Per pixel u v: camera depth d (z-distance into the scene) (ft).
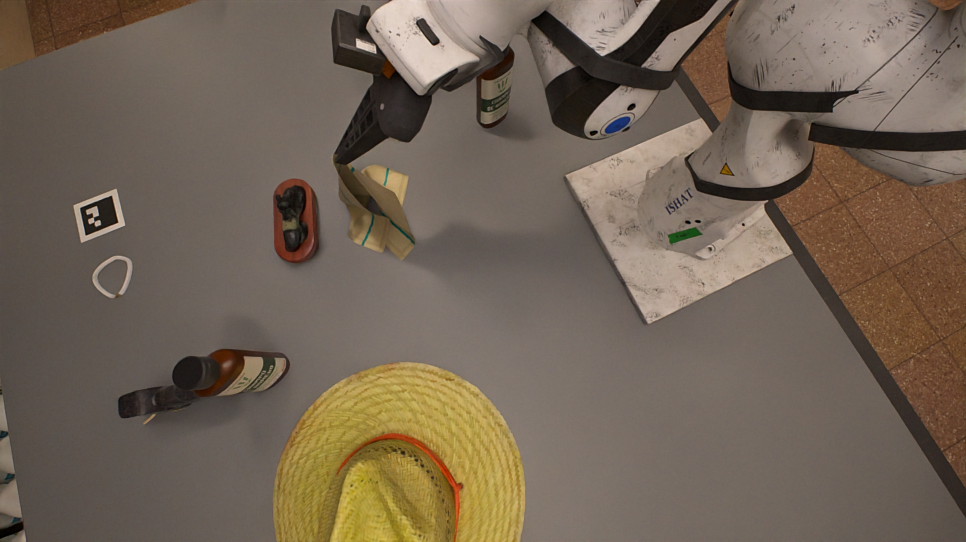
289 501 1.774
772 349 2.038
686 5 0.808
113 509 1.813
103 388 1.946
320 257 2.130
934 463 1.917
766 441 1.925
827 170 5.200
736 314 2.082
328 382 1.969
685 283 2.072
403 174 2.230
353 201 1.920
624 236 2.133
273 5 2.552
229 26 2.506
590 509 1.842
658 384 1.987
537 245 2.163
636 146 2.272
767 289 2.118
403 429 1.795
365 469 1.442
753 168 1.415
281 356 1.926
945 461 1.919
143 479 1.847
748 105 1.252
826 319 2.081
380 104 1.260
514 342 2.031
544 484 1.866
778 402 1.972
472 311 2.068
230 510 1.820
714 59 5.621
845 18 0.975
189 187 2.223
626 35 0.910
